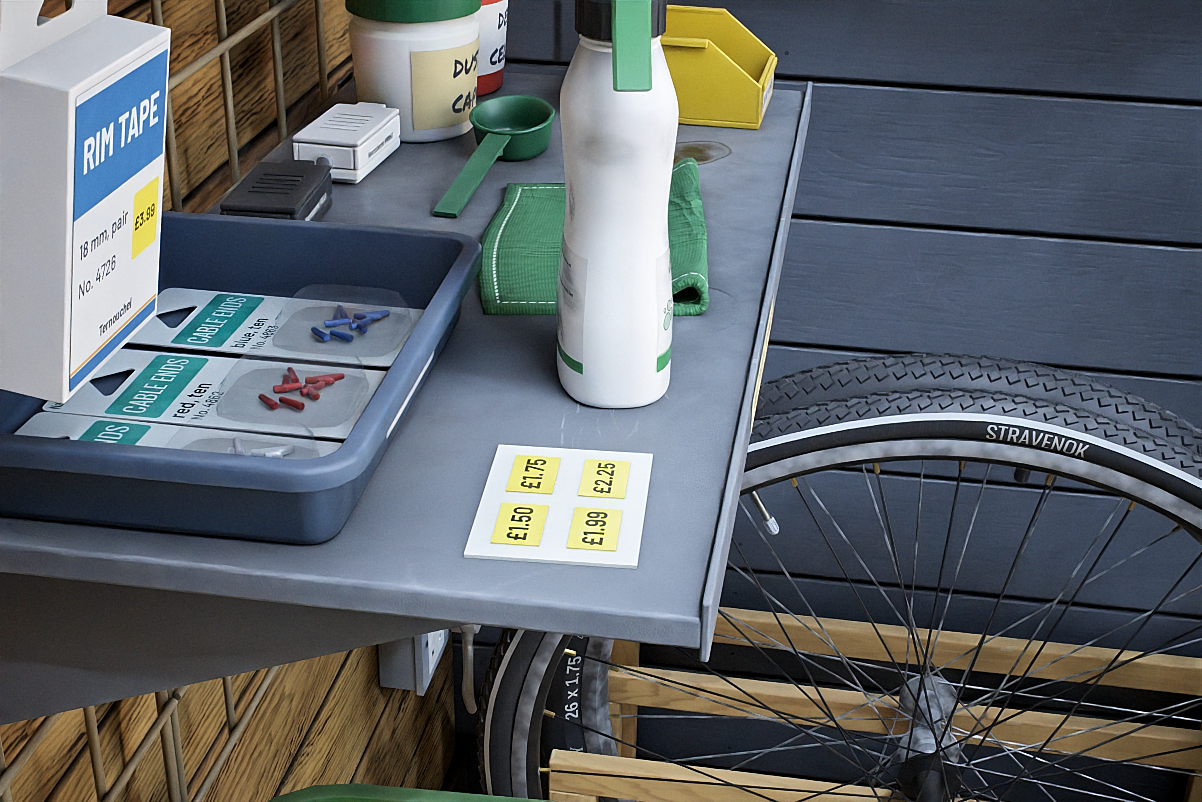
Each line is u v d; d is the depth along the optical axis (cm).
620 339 61.2
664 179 59.5
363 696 132.6
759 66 99.9
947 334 140.7
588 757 134.0
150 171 52.3
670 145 59.0
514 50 135.8
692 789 132.2
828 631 151.1
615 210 59.3
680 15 99.5
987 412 106.1
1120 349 138.8
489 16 97.0
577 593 51.4
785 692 142.2
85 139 46.8
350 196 83.2
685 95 94.2
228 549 53.3
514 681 121.7
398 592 51.6
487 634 162.7
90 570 53.3
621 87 55.0
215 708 99.9
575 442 60.2
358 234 69.4
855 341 142.4
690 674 144.3
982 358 119.8
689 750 165.0
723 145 91.4
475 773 171.0
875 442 108.5
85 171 47.4
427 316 61.5
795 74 132.8
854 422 107.7
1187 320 136.7
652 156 58.4
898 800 130.0
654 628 50.6
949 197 135.3
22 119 45.9
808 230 138.6
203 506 53.0
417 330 60.4
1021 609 151.5
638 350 61.5
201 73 89.1
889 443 108.4
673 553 53.6
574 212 60.6
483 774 126.6
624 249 60.0
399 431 60.8
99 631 58.0
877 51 130.9
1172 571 147.3
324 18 108.4
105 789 76.9
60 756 79.7
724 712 143.8
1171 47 127.1
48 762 78.5
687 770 132.8
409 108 89.8
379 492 56.7
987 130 132.3
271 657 57.3
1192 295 135.7
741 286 73.7
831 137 134.7
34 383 49.7
